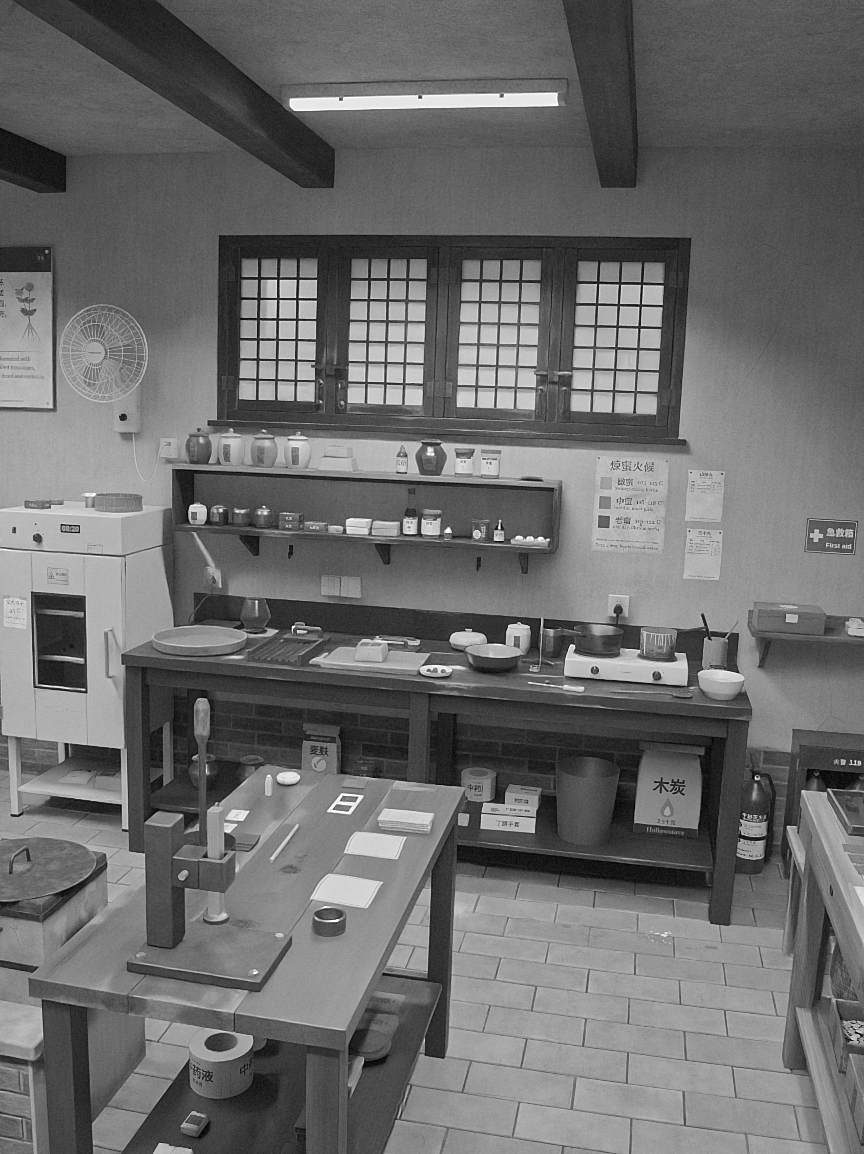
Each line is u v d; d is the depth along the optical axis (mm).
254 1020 1774
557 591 4432
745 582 4275
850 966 2254
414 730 3933
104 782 4558
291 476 4569
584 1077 2904
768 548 4237
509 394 4379
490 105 3387
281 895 2221
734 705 3685
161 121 3965
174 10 2802
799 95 3336
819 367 4096
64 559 4272
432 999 2842
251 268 4516
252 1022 1775
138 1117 2652
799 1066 2944
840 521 4163
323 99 3451
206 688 4103
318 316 4468
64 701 4369
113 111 3835
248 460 4615
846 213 3993
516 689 3809
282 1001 1820
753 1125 2705
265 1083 2450
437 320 4371
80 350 4696
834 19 2672
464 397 4418
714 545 4276
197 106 3183
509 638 4328
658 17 2733
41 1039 2322
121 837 4391
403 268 4388
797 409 4136
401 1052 2596
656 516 4304
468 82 3346
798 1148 2616
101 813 4637
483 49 3049
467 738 4608
